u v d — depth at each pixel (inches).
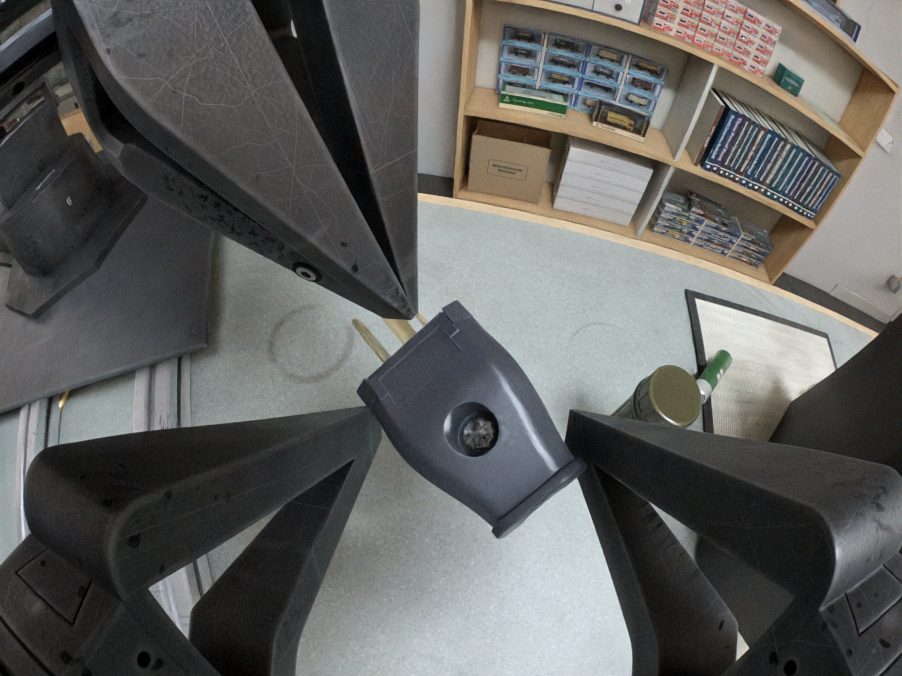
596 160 52.25
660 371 6.12
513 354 9.93
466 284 11.03
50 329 7.95
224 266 11.14
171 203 2.24
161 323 8.29
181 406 8.18
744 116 36.70
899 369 3.78
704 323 10.60
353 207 2.17
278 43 2.63
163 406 7.41
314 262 2.36
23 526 4.95
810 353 10.20
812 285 63.55
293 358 9.60
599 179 54.89
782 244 53.76
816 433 5.96
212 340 9.74
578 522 7.74
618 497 2.71
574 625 6.47
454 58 50.22
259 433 2.16
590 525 7.70
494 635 6.40
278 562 2.22
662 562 2.14
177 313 8.47
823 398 6.89
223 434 2.00
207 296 8.85
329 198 2.02
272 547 2.32
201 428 2.03
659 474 2.02
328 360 9.62
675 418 5.67
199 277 9.08
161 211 10.56
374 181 2.22
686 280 11.64
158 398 7.50
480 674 5.90
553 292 11.03
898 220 38.41
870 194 39.36
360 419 3.26
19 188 6.70
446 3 42.47
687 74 40.14
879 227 42.93
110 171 11.72
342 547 7.31
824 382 7.53
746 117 36.50
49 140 7.23
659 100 46.67
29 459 5.99
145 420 7.21
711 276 11.85
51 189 7.32
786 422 8.26
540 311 10.66
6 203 6.32
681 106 43.02
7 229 6.57
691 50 31.97
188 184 2.12
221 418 8.61
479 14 41.53
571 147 51.55
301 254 2.30
